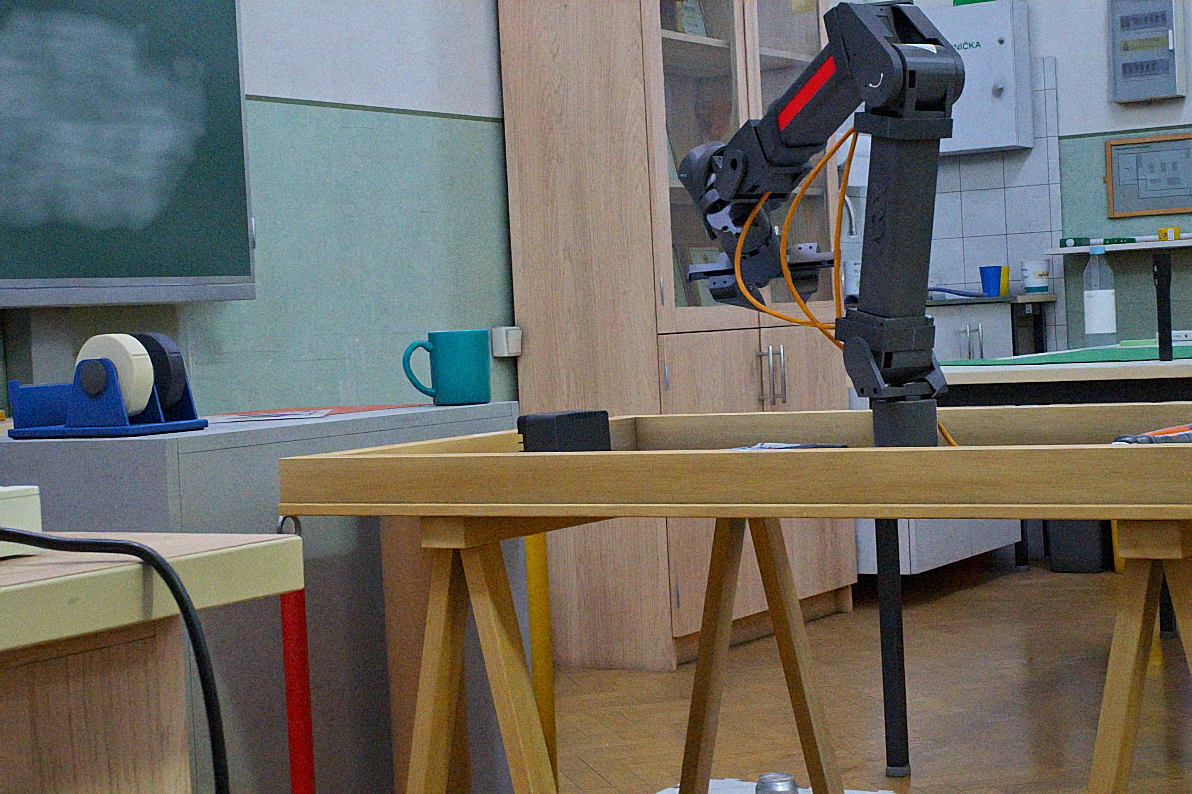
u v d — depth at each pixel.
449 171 5.088
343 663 2.470
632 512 1.931
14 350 3.884
